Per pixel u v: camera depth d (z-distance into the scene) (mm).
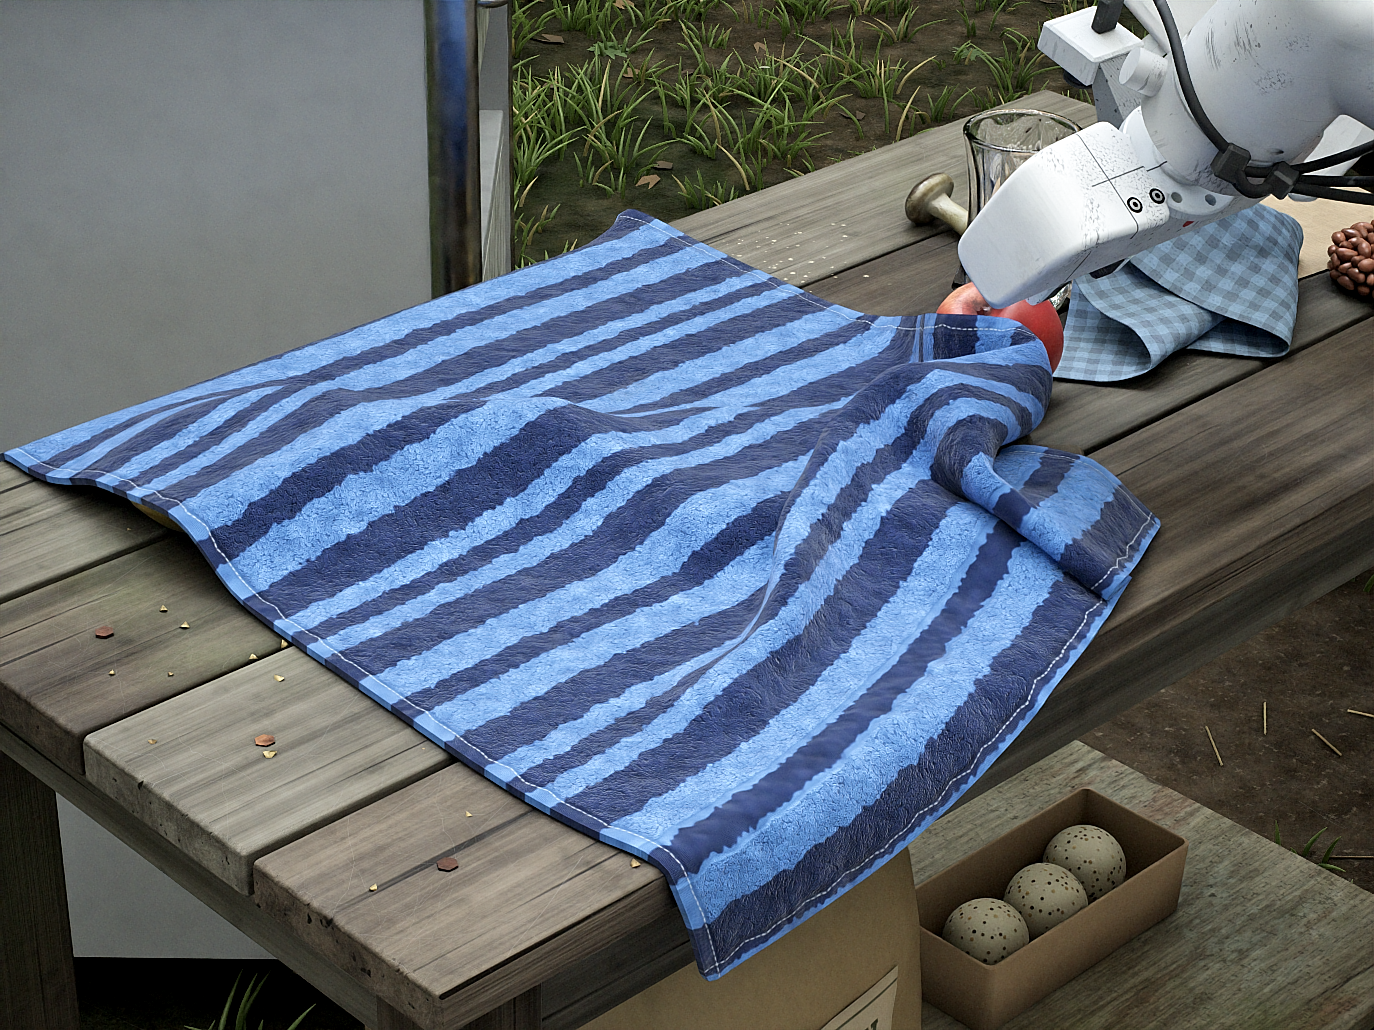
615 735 1195
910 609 1289
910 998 1615
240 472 1325
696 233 1682
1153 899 1836
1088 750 2036
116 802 1289
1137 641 1313
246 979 2236
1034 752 1362
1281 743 2558
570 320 1559
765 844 1149
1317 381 1519
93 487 1392
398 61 1778
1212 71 1254
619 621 1277
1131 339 1554
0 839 1404
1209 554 1351
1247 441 1455
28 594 1301
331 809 1154
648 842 1127
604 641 1262
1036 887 1799
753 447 1379
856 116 3932
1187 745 2552
